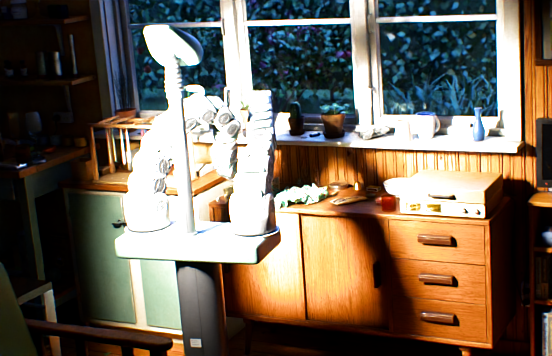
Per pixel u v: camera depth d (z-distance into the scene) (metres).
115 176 4.849
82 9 5.084
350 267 4.330
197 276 3.696
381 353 4.613
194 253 3.637
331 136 4.547
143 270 4.792
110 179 4.796
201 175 4.776
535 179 4.257
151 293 4.806
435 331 4.193
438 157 4.424
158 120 3.844
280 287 4.490
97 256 4.897
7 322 3.592
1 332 3.557
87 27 5.098
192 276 3.697
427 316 4.159
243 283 4.573
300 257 4.405
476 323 4.101
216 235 3.690
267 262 4.488
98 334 3.576
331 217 4.310
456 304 4.120
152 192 3.774
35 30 5.249
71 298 5.099
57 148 5.158
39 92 5.340
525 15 4.104
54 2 5.150
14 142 5.281
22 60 5.246
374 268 4.230
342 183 4.609
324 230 4.341
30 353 3.659
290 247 4.415
